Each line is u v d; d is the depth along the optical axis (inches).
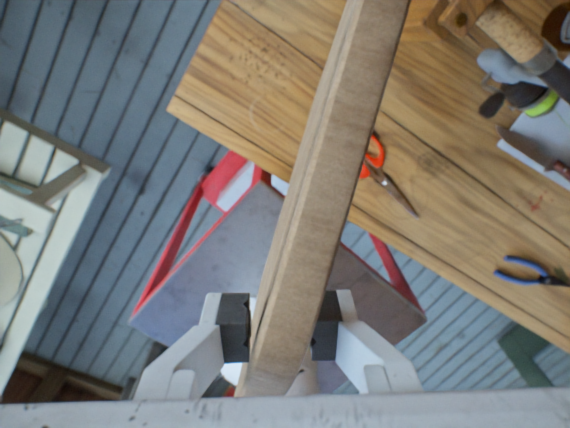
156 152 54.18
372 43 3.79
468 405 3.07
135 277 63.94
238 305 4.68
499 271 26.85
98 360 72.28
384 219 24.89
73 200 38.50
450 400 3.13
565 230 25.86
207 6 46.11
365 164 22.87
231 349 4.60
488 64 17.27
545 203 24.83
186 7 46.09
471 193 24.27
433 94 21.32
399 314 26.90
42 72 48.73
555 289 28.22
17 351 47.52
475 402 3.10
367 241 62.53
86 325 68.24
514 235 25.88
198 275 24.65
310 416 2.99
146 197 57.34
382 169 23.27
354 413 3.01
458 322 71.69
